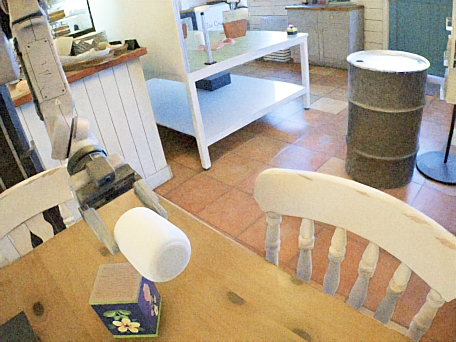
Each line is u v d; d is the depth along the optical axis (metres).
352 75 1.726
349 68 1.752
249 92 2.919
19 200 0.752
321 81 3.674
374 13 3.657
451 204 1.714
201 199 2.080
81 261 0.651
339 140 2.481
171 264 0.422
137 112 1.976
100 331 0.504
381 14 3.602
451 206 1.701
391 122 1.681
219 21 4.669
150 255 0.399
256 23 4.999
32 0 0.464
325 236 1.675
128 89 1.878
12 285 0.604
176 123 2.543
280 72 4.134
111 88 1.795
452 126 1.828
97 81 1.716
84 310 0.543
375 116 1.704
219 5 4.561
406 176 1.895
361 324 0.461
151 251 0.400
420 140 2.343
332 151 2.360
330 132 2.606
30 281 0.611
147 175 2.185
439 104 2.862
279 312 0.504
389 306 0.573
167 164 2.506
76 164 0.480
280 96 2.745
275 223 0.708
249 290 0.549
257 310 0.513
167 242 0.409
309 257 0.704
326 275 0.680
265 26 4.607
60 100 0.498
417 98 1.612
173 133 2.964
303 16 3.918
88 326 0.513
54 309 0.547
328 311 0.492
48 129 0.489
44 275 0.624
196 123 2.145
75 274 0.620
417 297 1.275
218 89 3.103
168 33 1.853
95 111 1.769
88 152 0.487
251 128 2.836
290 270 1.524
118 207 0.798
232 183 2.183
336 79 3.688
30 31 0.467
